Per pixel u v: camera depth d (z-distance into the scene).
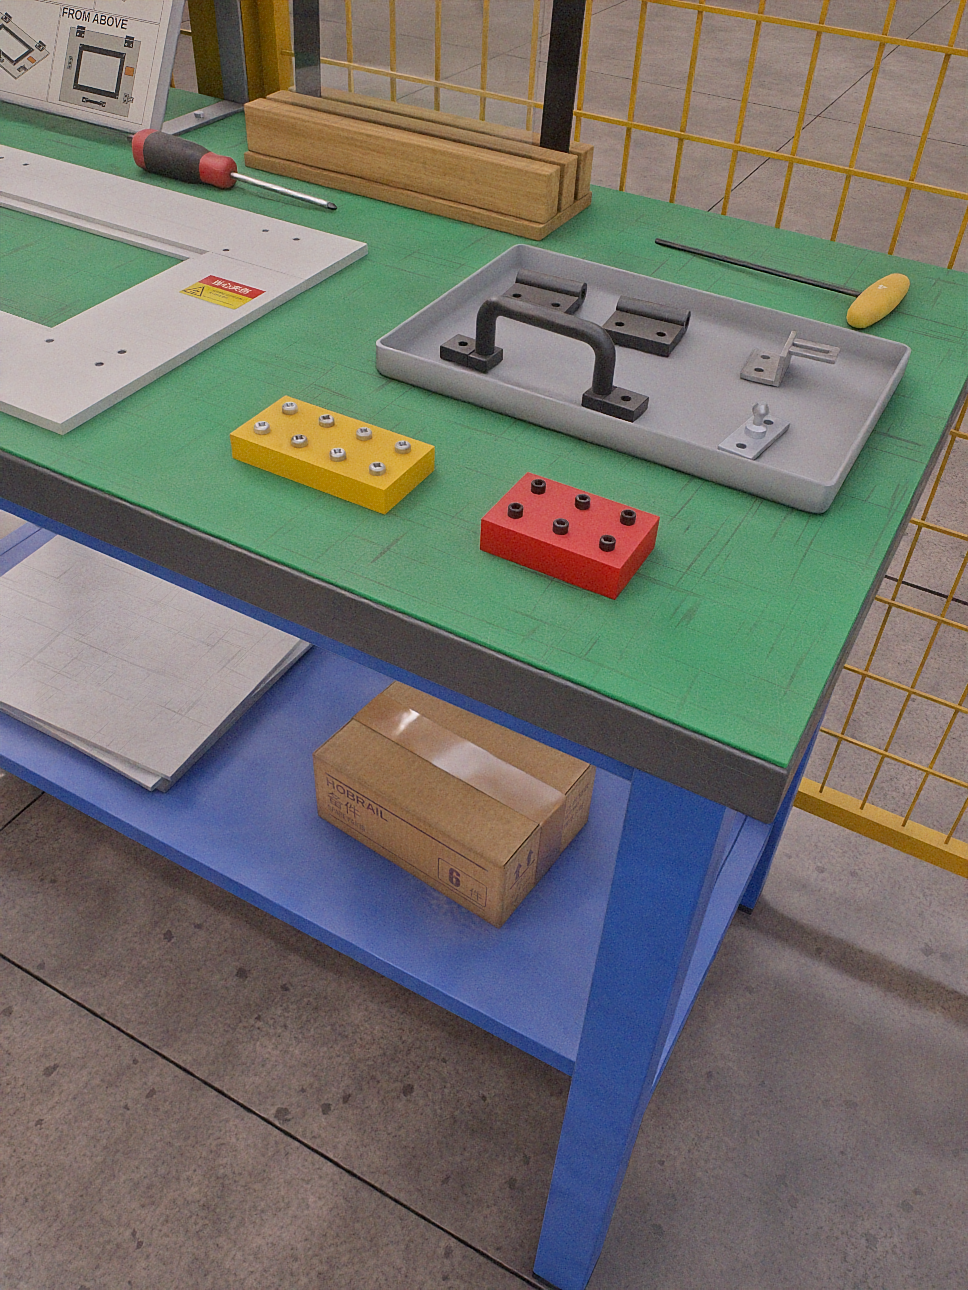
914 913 1.372
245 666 1.358
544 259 0.822
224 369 0.706
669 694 0.499
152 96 0.996
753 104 3.974
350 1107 1.156
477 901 1.113
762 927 1.347
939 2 5.484
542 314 0.668
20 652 1.359
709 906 1.152
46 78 1.041
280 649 1.384
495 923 1.116
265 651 1.380
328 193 0.946
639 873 0.601
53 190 0.903
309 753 1.288
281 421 0.631
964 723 1.629
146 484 0.605
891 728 1.614
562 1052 1.023
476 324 0.699
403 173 0.918
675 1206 1.095
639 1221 1.083
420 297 0.799
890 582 1.878
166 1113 1.142
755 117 3.855
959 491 2.102
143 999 1.238
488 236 0.890
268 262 0.814
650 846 0.583
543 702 0.521
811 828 1.467
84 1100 1.148
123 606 1.432
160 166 0.945
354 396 0.687
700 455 0.623
